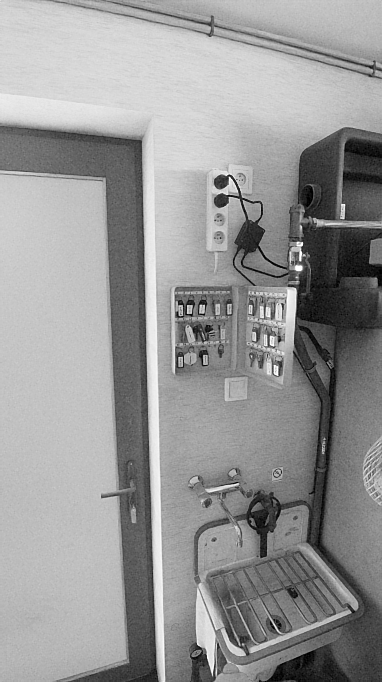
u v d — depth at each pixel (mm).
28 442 1153
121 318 1164
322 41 1002
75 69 831
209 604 1072
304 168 1043
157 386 1050
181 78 914
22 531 1199
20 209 1026
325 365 1241
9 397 1109
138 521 1321
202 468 1151
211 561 1214
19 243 1041
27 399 1128
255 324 1021
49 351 1124
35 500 1195
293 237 910
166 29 879
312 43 1012
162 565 1168
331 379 1223
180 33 892
